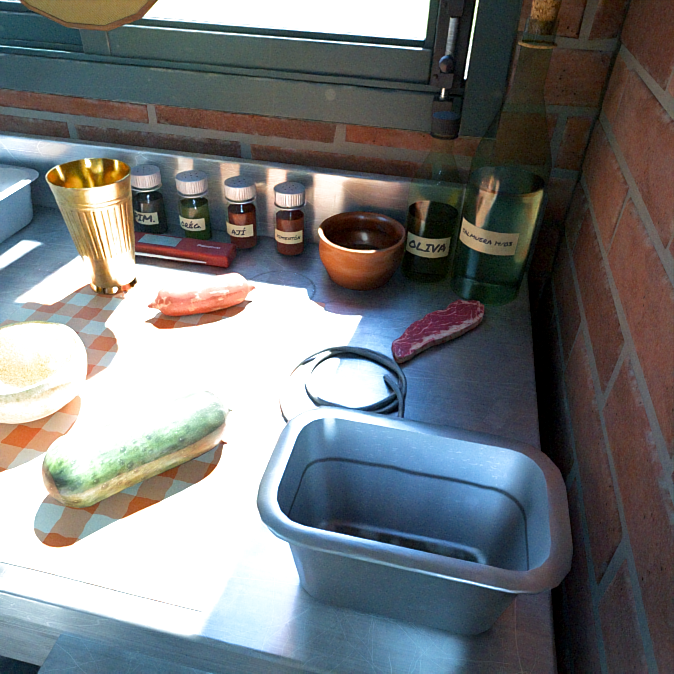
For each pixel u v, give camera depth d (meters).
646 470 0.351
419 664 0.355
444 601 0.337
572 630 0.444
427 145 0.697
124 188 0.599
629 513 0.367
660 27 0.465
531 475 0.359
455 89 0.654
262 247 0.763
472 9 0.599
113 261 0.636
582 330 0.560
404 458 0.385
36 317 0.623
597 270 0.533
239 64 0.694
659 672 0.296
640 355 0.392
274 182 0.734
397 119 0.683
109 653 0.454
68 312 0.632
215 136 0.751
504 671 0.354
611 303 0.478
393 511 0.412
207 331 0.613
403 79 0.664
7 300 0.649
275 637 0.366
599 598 0.402
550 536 0.314
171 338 0.601
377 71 0.665
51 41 0.769
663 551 0.313
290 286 0.690
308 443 0.382
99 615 0.375
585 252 0.587
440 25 0.614
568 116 0.645
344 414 0.383
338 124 0.706
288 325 0.625
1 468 0.462
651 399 0.362
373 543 0.307
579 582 0.446
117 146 0.760
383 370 0.573
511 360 0.592
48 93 0.764
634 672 0.326
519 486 0.369
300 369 0.571
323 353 0.583
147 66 0.716
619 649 0.351
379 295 0.680
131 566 0.400
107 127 0.777
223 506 0.440
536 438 0.507
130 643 0.388
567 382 0.573
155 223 0.760
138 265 0.717
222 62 0.697
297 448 0.368
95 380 0.547
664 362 0.351
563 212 0.708
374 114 0.686
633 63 0.535
